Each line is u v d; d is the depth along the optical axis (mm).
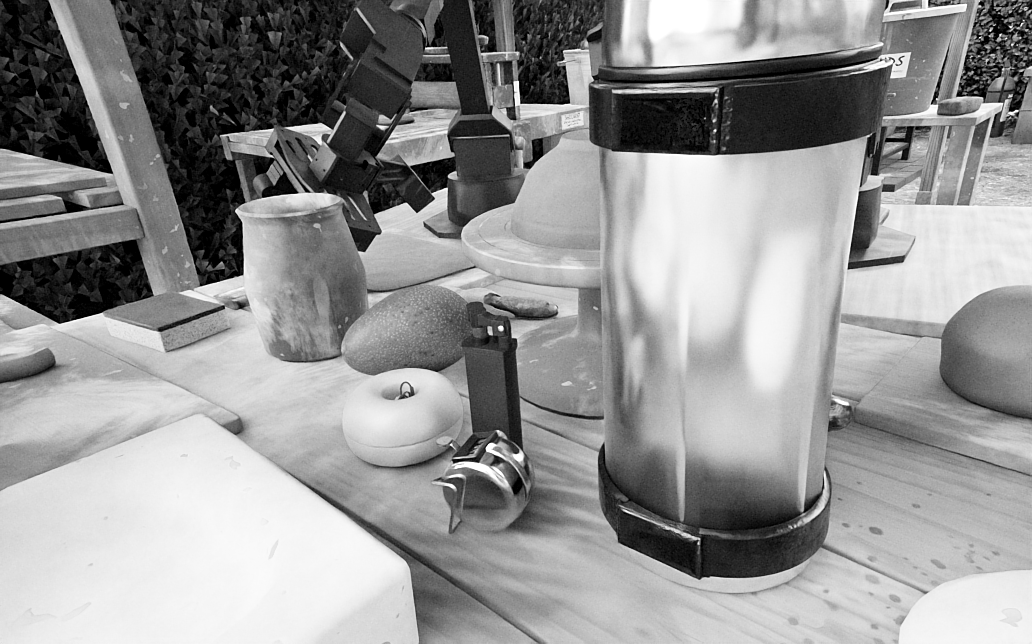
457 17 920
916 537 340
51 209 799
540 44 3508
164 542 332
